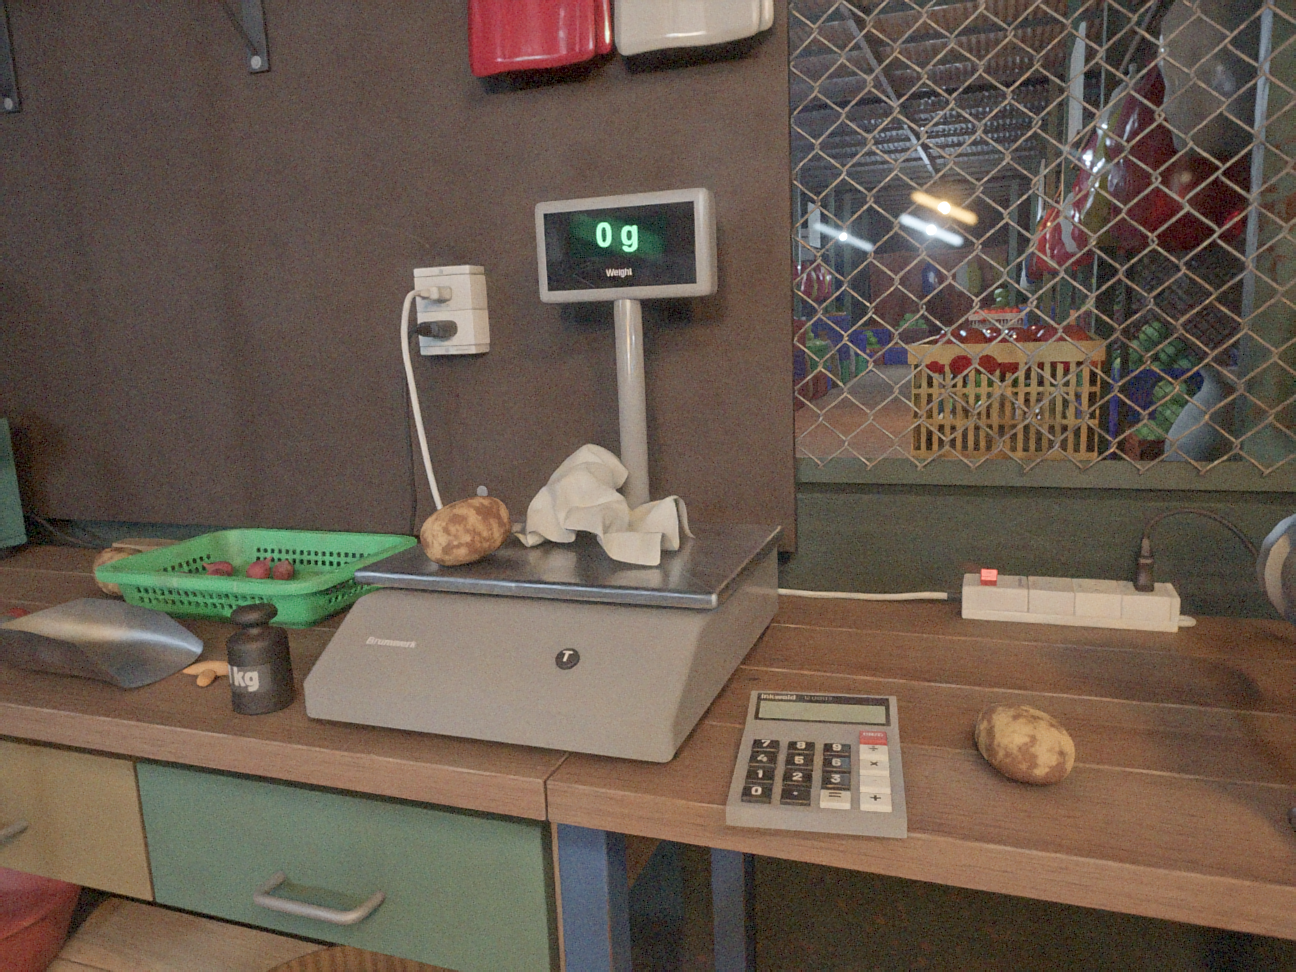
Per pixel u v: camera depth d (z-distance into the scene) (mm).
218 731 741
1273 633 855
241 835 826
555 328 1101
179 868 860
